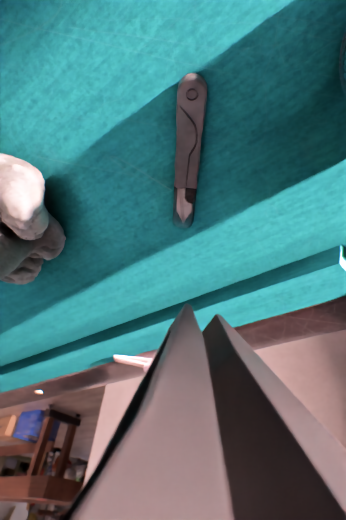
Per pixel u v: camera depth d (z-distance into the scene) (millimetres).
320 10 161
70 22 174
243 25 169
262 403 54
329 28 167
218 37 174
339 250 272
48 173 250
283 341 346
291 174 234
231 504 55
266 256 302
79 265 335
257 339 344
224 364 67
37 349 505
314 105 196
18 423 3543
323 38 170
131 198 262
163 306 382
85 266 335
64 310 407
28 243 251
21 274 295
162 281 344
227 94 195
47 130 223
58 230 273
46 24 175
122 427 60
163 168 238
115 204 268
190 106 193
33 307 408
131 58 185
